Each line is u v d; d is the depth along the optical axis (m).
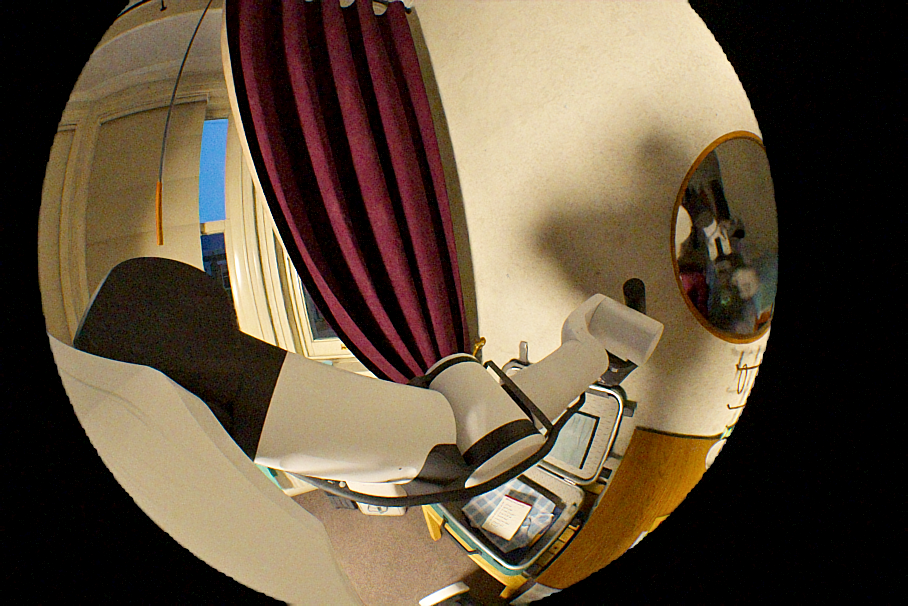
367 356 0.699
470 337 1.054
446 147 1.012
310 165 0.667
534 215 0.694
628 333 0.206
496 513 0.414
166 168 0.758
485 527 0.372
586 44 0.392
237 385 0.091
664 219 0.351
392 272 0.712
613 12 0.277
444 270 0.934
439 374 0.214
